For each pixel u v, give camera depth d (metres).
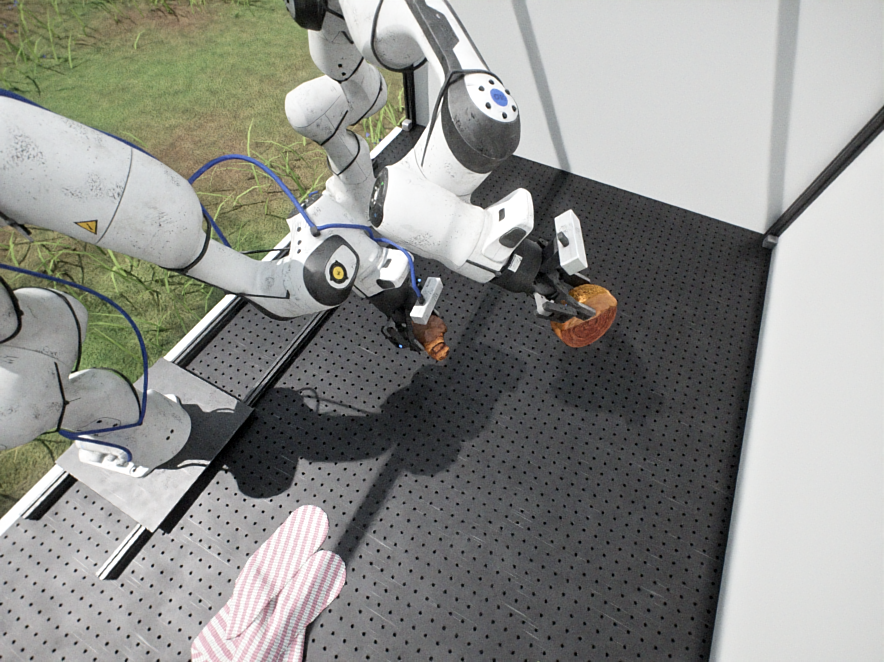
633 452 0.902
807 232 1.054
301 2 0.608
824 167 1.050
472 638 0.729
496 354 1.028
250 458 0.891
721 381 0.992
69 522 0.824
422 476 0.873
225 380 0.987
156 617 0.743
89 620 0.740
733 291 1.134
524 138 1.379
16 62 3.213
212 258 0.564
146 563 0.787
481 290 1.132
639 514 0.837
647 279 1.155
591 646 0.724
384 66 0.558
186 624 0.738
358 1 0.522
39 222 0.381
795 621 0.583
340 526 0.822
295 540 0.805
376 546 0.804
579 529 0.822
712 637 0.732
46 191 0.358
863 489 0.572
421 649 0.721
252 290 0.623
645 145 1.214
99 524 0.822
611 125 1.216
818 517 0.624
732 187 1.190
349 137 1.031
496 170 1.399
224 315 1.062
